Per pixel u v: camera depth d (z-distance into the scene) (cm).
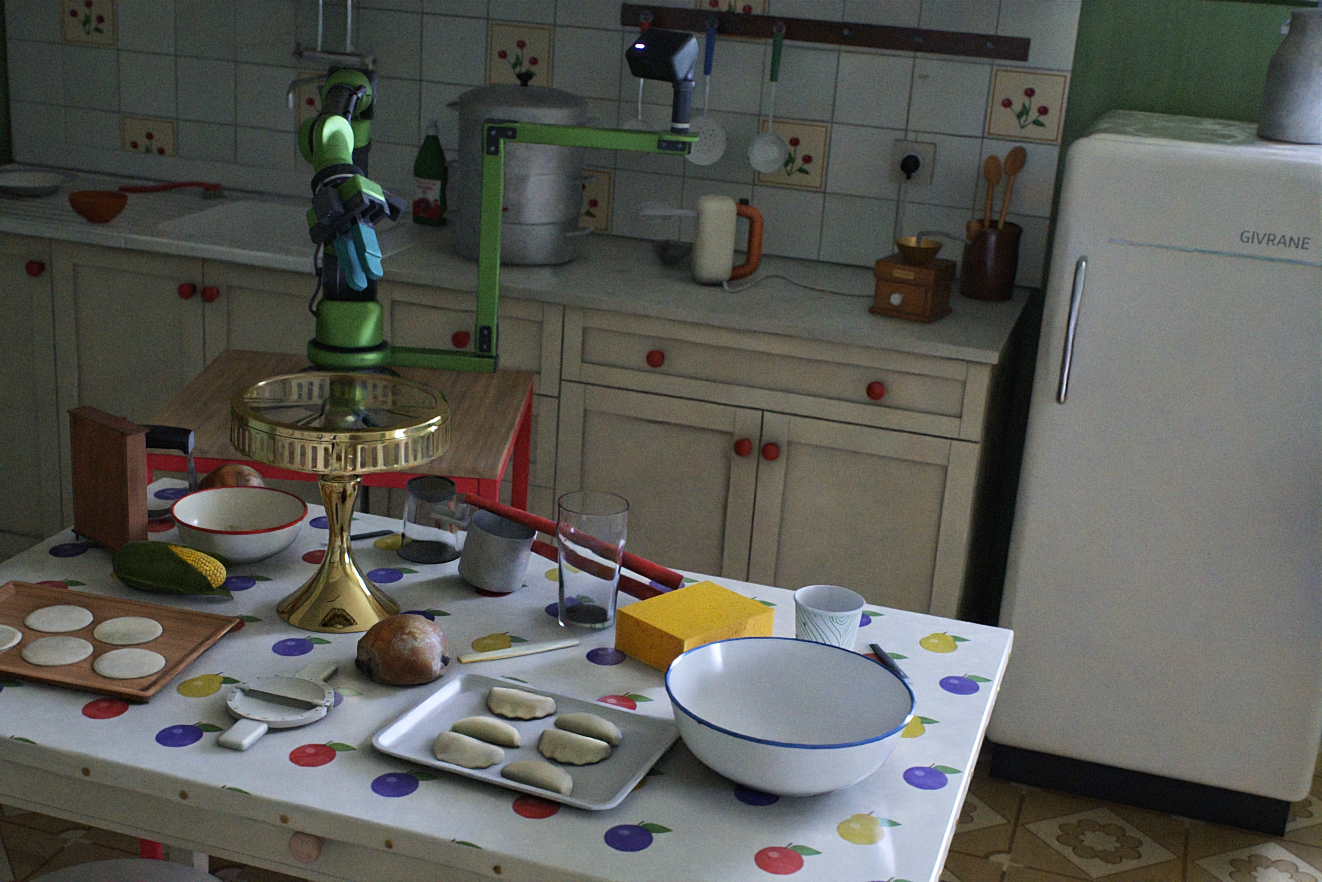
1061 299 304.2
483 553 219.0
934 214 364.4
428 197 384.9
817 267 370.0
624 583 218.9
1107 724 324.0
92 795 186.5
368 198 224.1
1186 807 333.8
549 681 198.6
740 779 173.1
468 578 221.0
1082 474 311.9
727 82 370.2
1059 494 314.3
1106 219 297.9
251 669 197.0
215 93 409.4
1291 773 315.6
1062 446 311.6
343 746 181.4
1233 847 324.9
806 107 366.3
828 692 190.3
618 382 338.1
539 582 225.7
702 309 328.5
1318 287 290.3
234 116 409.6
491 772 177.7
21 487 392.6
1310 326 292.4
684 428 337.3
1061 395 304.5
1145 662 318.3
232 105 408.9
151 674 192.6
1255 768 317.5
